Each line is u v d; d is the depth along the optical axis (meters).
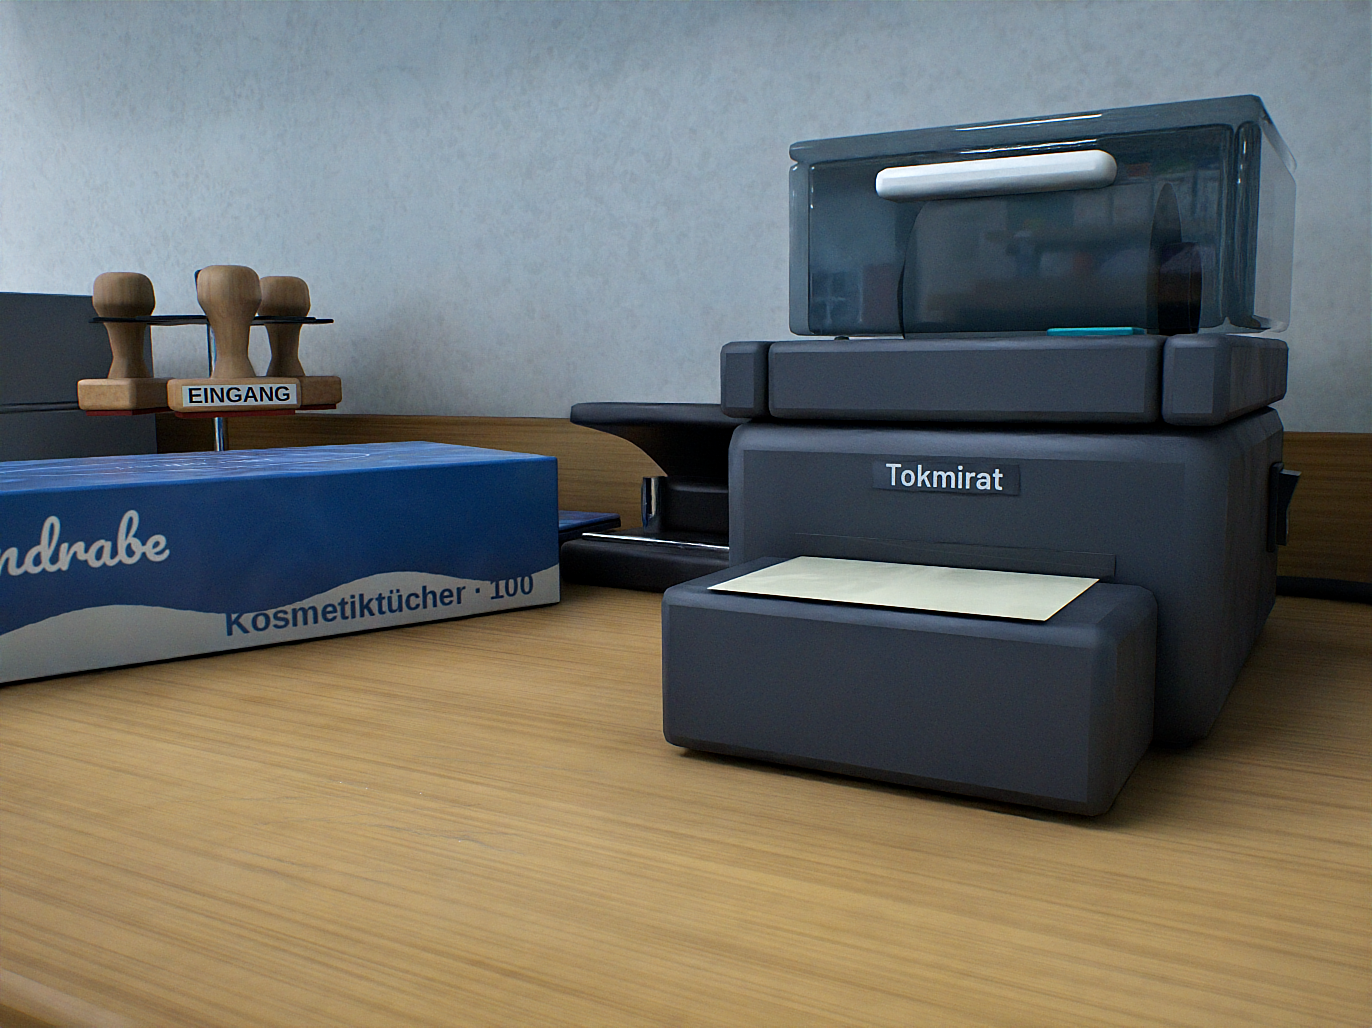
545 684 0.348
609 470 0.640
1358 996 0.176
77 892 0.214
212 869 0.223
